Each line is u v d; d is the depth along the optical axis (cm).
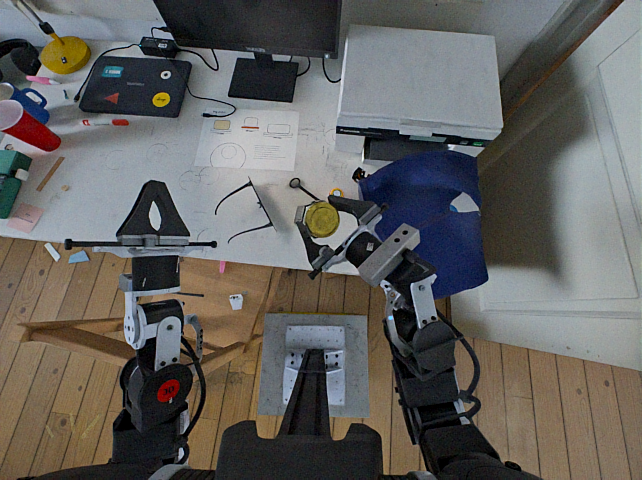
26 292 135.5
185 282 92.2
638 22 58.1
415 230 30.8
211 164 72.3
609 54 63.8
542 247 80.0
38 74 81.1
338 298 134.6
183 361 56.0
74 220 67.9
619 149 60.1
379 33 65.2
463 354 127.2
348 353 83.7
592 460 115.3
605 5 63.5
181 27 66.0
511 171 96.1
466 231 66.0
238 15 61.7
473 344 128.5
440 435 26.7
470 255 64.4
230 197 69.6
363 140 67.1
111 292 135.5
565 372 125.0
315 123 76.1
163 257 32.7
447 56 63.2
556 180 76.7
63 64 80.2
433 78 61.3
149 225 33.0
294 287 136.1
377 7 68.1
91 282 136.9
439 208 68.1
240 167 72.0
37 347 128.2
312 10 58.9
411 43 64.3
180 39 69.2
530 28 70.3
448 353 32.2
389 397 122.1
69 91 79.3
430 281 31.8
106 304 133.8
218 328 88.0
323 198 69.5
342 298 134.6
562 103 77.1
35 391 122.9
